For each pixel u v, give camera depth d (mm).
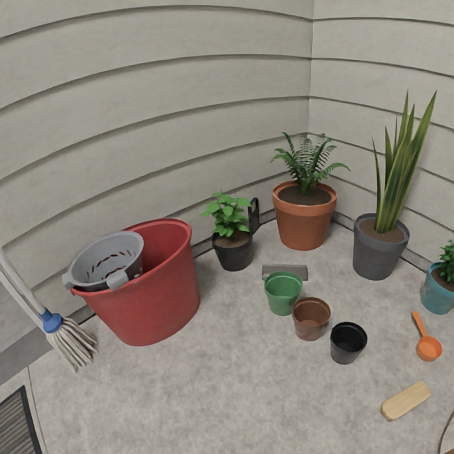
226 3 485
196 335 779
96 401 611
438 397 639
